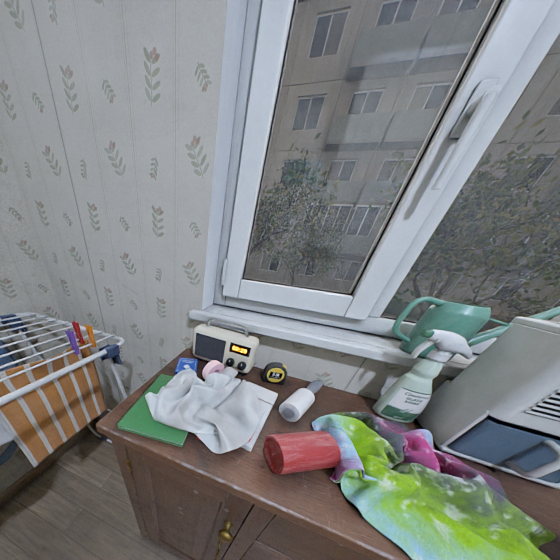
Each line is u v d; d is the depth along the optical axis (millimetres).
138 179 529
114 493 1024
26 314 761
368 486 304
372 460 329
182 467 339
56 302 909
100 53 432
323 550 334
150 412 415
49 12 429
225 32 359
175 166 484
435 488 307
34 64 486
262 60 413
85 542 846
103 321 861
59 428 621
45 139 566
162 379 525
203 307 664
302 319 659
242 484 314
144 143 484
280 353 629
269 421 445
